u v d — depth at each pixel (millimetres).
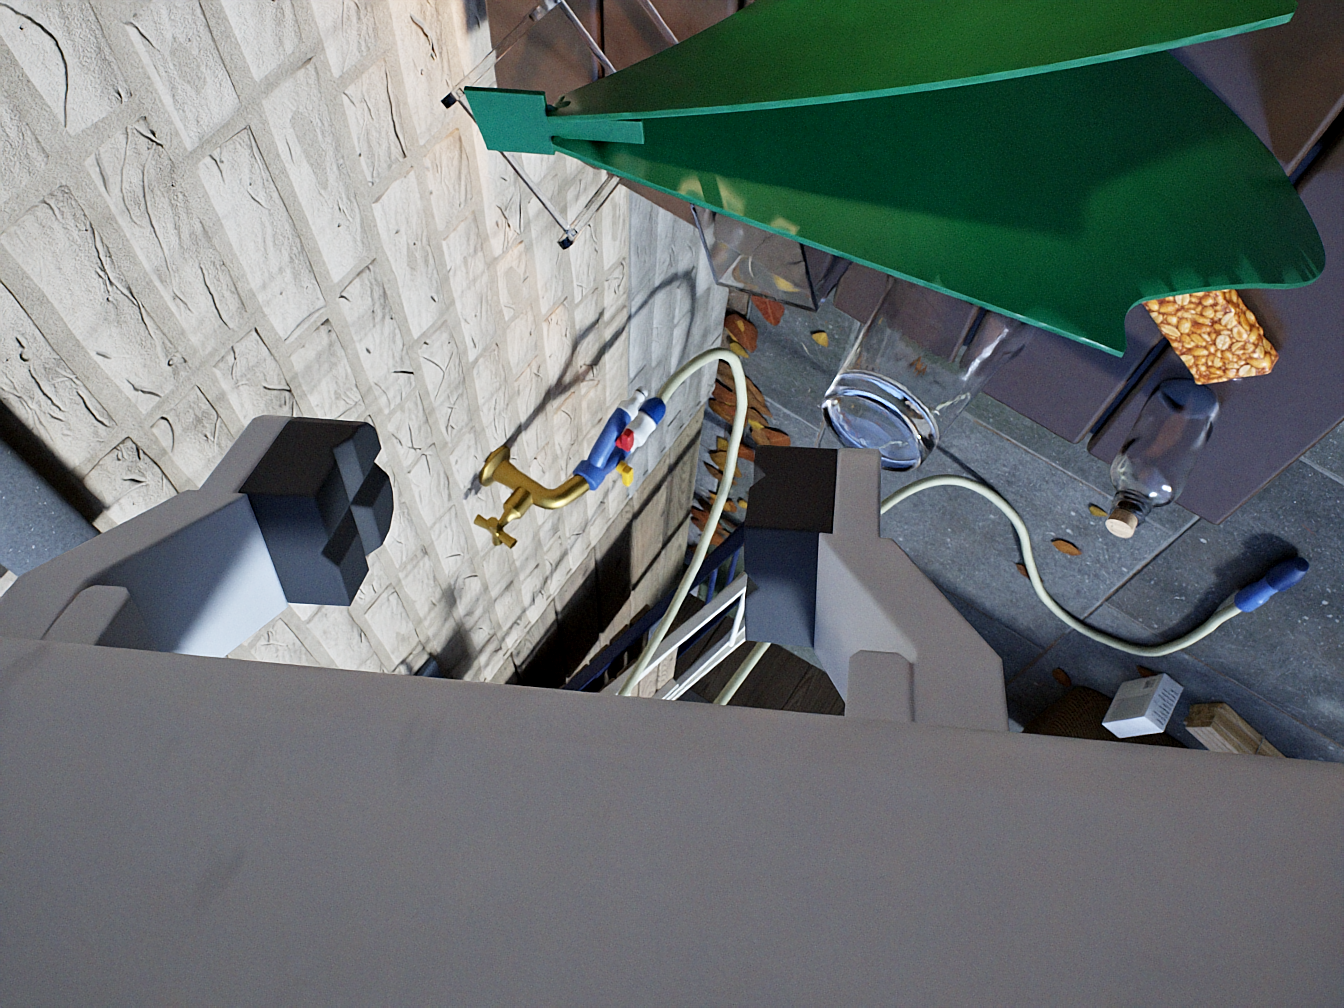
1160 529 1735
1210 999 67
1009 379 727
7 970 73
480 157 999
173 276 745
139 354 757
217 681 92
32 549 708
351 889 76
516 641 1975
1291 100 476
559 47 745
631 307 1562
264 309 850
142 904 76
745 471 2454
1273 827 76
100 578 114
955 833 77
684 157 360
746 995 69
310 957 72
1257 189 452
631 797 80
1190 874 73
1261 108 486
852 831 77
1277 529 1576
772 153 365
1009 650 2347
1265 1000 67
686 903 74
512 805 80
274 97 737
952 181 376
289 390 937
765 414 2196
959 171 378
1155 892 73
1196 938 70
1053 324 371
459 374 1198
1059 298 374
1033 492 1862
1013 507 1931
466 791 81
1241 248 422
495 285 1165
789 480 122
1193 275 400
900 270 363
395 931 73
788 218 361
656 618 2144
